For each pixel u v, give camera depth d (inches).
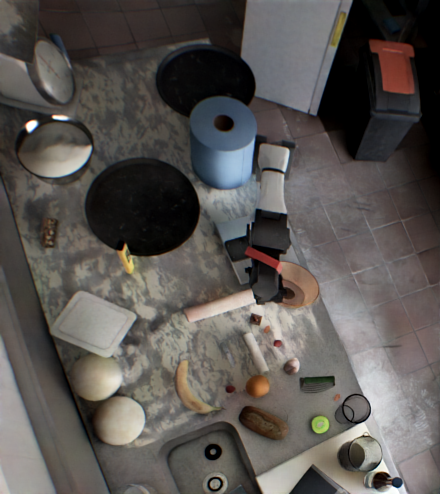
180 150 59.49
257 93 101.94
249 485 60.16
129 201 56.49
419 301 105.61
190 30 102.24
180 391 52.90
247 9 81.69
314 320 60.31
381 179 108.51
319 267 100.33
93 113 57.16
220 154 53.30
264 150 41.59
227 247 57.73
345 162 106.68
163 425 53.14
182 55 61.92
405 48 92.55
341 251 102.44
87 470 44.99
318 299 61.00
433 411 101.65
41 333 47.54
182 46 62.22
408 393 100.79
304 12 80.95
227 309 56.39
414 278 106.25
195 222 57.98
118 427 50.49
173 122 59.88
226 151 52.91
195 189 59.10
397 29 107.55
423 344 103.96
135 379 53.21
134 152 57.80
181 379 53.24
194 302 56.56
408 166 111.19
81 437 47.85
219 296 57.50
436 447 100.29
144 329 54.45
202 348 55.83
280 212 39.96
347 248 103.02
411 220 108.76
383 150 104.41
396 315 103.35
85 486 42.02
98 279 54.02
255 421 54.15
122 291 54.53
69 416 46.32
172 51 61.68
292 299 51.17
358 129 103.16
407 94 91.36
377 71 89.30
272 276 40.08
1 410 33.76
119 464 51.22
